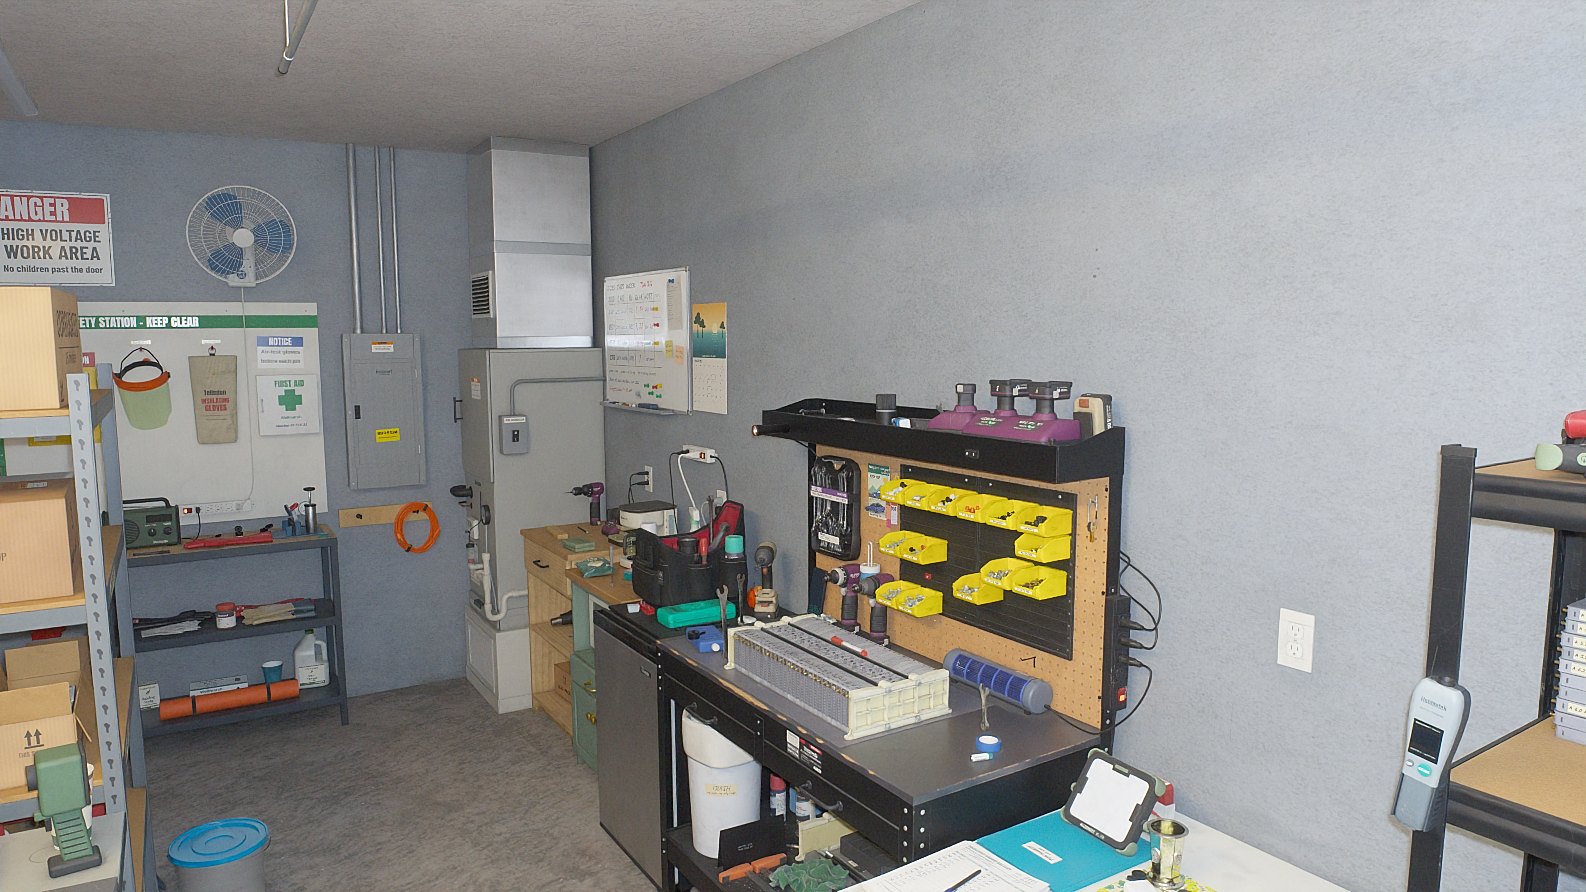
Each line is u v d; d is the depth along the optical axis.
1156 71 2.114
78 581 2.077
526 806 3.808
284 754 4.274
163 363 4.397
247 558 4.666
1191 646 2.131
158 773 4.073
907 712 2.355
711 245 3.873
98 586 1.945
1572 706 1.372
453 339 5.088
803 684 2.439
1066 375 2.385
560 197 4.756
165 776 4.045
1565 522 1.129
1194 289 2.072
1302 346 1.879
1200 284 2.059
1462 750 1.673
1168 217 2.114
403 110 4.027
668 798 3.077
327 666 4.709
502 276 4.642
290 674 4.811
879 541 2.798
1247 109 1.942
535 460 4.766
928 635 2.812
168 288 4.397
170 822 3.656
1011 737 2.264
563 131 4.492
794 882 2.730
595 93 3.786
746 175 3.612
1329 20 1.790
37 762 1.651
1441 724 1.215
